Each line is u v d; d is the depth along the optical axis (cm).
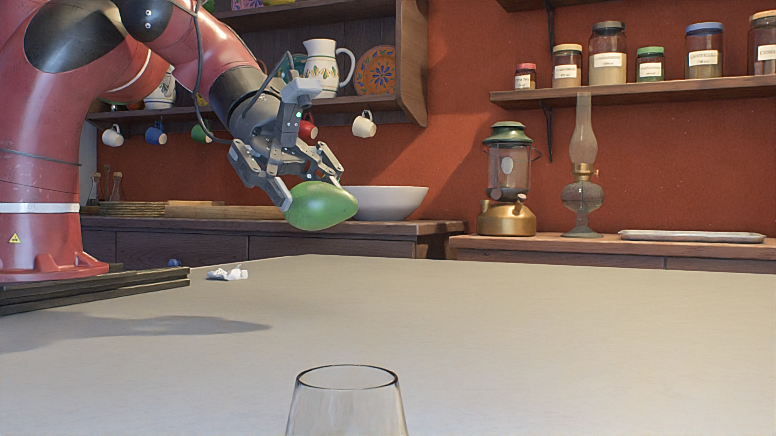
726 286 111.5
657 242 149.4
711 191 184.7
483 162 211.2
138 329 69.3
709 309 86.2
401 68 198.5
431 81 218.0
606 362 56.5
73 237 87.3
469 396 46.1
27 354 57.5
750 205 180.8
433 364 55.2
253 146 80.4
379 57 223.0
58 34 80.9
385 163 225.1
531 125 204.8
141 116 243.4
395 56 199.0
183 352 58.8
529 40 204.7
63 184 85.5
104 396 45.3
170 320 74.7
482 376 51.5
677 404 44.7
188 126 257.6
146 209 223.7
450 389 47.8
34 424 39.5
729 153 182.7
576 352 60.2
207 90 87.7
